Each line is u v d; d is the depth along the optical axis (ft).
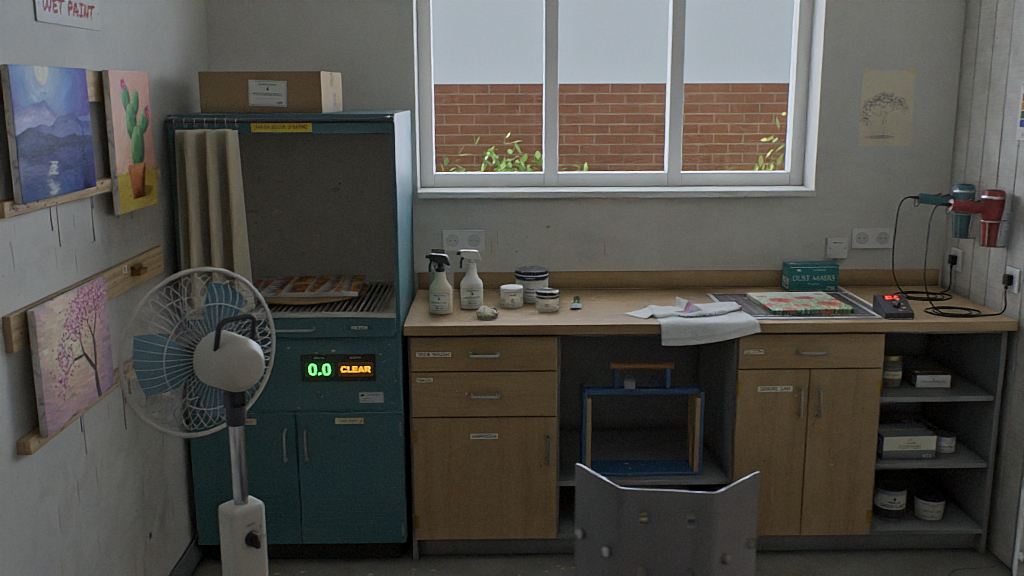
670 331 10.817
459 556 11.612
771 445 11.241
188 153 9.981
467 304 11.559
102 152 8.839
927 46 12.297
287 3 12.032
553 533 11.413
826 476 11.334
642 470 11.584
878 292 12.489
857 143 12.532
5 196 7.079
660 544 4.401
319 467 11.087
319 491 11.147
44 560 7.650
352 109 12.314
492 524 11.374
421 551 11.653
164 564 10.411
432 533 11.382
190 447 11.326
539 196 12.498
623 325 10.837
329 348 10.857
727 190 12.538
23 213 7.126
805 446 11.268
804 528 11.465
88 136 8.131
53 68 7.493
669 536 4.388
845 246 12.709
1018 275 10.958
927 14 12.215
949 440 11.727
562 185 13.030
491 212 12.621
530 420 11.118
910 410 13.211
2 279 7.028
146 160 9.485
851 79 12.363
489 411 11.086
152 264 9.928
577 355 12.955
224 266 10.395
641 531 4.400
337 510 11.200
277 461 11.062
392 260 12.599
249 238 12.502
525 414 11.102
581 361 12.973
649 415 13.150
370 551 11.551
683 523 4.366
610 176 13.018
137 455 9.650
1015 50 11.034
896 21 12.225
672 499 4.350
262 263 12.573
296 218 12.461
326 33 12.115
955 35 12.276
